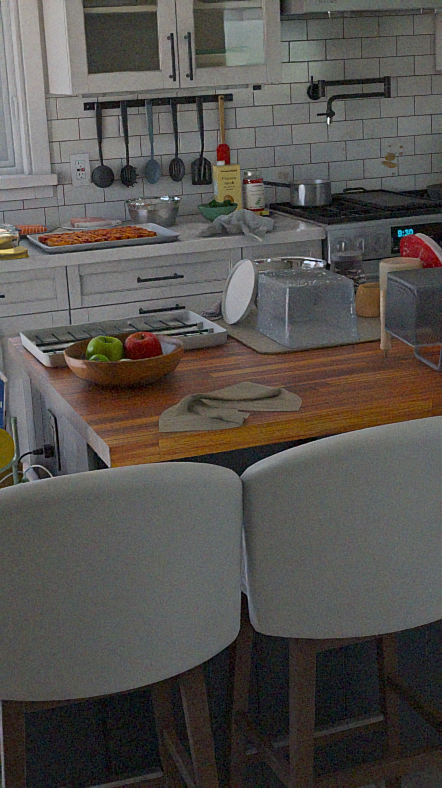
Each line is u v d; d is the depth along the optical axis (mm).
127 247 4070
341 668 2571
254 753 2421
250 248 4252
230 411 2155
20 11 4372
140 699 2427
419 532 1962
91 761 2463
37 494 1738
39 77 4449
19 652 1820
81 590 1790
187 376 2412
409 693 2401
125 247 4069
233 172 4636
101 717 2447
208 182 4747
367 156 4966
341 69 4841
